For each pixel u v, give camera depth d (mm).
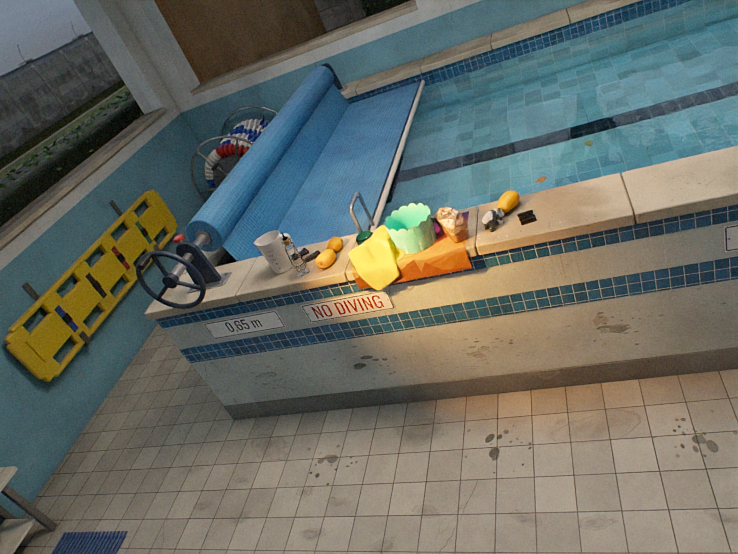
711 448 2002
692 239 1908
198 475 2903
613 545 1874
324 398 2856
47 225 3688
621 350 2276
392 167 3188
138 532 2746
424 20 4280
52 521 2990
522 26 4070
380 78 4426
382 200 2902
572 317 2221
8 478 2807
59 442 3480
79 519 2982
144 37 4814
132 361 4113
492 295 2232
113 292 4089
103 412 3720
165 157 4885
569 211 2015
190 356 2867
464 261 2115
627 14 3758
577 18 3817
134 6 4661
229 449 2969
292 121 3614
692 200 1803
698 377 2247
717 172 1866
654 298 2087
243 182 2969
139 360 4085
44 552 2884
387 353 2563
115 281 4003
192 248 2547
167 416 3412
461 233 2099
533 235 1995
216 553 2469
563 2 4015
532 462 2233
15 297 3393
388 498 2357
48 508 3152
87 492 3133
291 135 3555
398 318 2409
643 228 1916
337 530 2329
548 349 2352
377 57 4527
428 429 2567
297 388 2859
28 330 3431
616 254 2004
